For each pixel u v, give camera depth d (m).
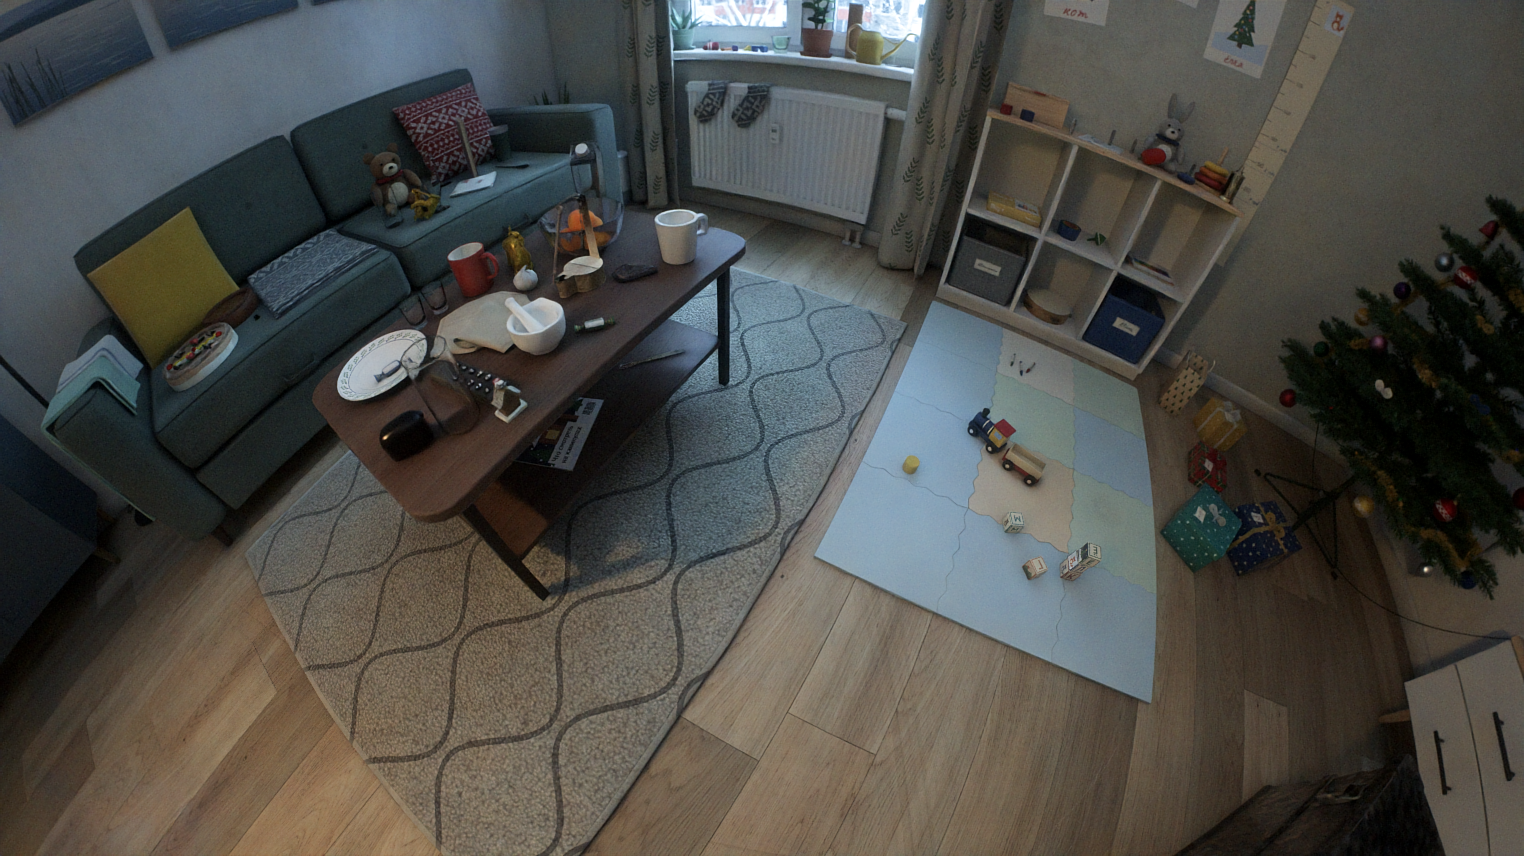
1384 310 0.507
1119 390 1.317
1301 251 0.845
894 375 1.358
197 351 0.764
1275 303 1.004
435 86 1.420
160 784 0.459
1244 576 0.821
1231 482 1.039
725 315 1.129
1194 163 0.927
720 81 1.637
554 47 1.937
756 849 0.590
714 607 0.890
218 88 0.821
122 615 0.700
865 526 1.010
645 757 0.692
